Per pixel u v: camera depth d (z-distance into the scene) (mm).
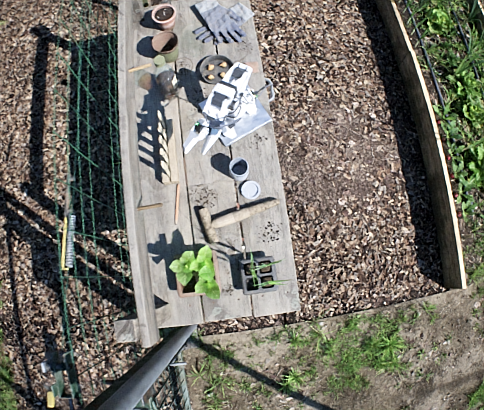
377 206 2061
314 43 2184
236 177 1253
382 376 1943
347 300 1997
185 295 1208
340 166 2087
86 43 2197
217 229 1286
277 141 2107
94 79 2153
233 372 1946
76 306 1989
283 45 2185
